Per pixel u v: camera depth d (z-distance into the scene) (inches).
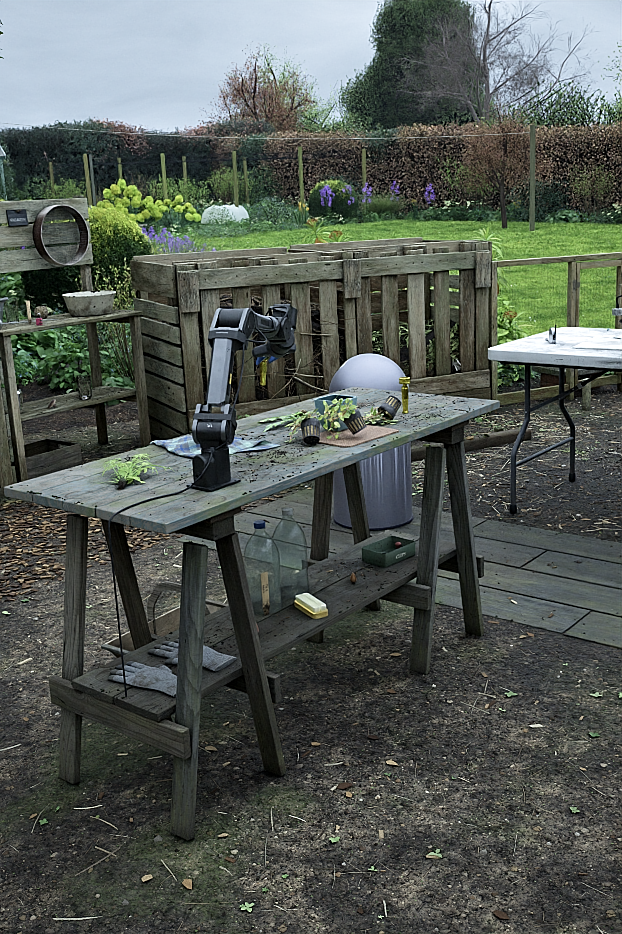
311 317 239.88
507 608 140.49
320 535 130.62
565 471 205.60
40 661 131.05
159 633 132.20
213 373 93.12
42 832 95.29
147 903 84.82
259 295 261.15
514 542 166.07
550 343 176.30
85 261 235.42
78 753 102.47
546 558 158.34
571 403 267.65
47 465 220.37
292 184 1152.46
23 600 151.25
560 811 94.30
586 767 101.12
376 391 133.38
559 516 178.18
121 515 86.34
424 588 119.58
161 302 250.33
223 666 99.66
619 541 164.79
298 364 234.51
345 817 95.22
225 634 107.37
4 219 217.57
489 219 973.33
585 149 930.10
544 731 108.39
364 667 125.11
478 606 130.04
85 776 104.28
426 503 120.43
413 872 86.99
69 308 225.54
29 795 101.20
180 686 91.90
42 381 316.56
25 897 86.18
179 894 85.69
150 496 90.94
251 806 97.56
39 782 103.32
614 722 109.32
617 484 195.02
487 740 107.23
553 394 269.65
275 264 227.42
